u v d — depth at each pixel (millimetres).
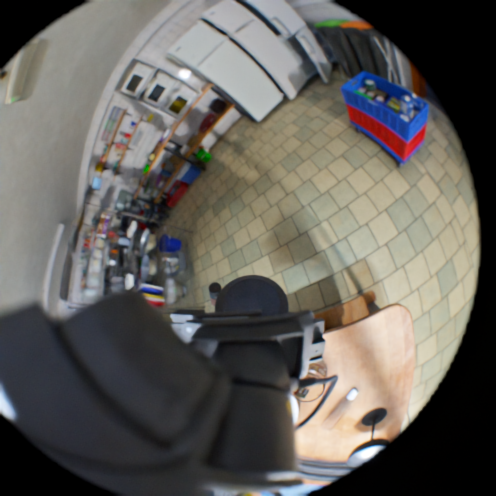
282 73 941
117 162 2278
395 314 128
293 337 90
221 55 824
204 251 2072
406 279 391
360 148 710
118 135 1927
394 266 491
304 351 72
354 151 760
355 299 462
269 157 1503
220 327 106
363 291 650
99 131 1718
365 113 413
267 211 1430
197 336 96
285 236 1238
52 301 1629
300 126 1199
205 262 2008
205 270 1976
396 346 95
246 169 1756
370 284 619
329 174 965
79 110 894
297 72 924
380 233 610
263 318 102
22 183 525
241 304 163
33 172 639
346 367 173
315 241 1020
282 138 1383
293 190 1237
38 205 926
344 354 192
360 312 423
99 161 2212
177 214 2981
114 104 1424
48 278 1360
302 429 145
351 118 606
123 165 2482
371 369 120
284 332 80
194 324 112
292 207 1225
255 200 1570
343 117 784
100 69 623
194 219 2439
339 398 139
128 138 2044
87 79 582
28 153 456
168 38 698
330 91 823
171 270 2179
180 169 2544
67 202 1973
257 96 1332
